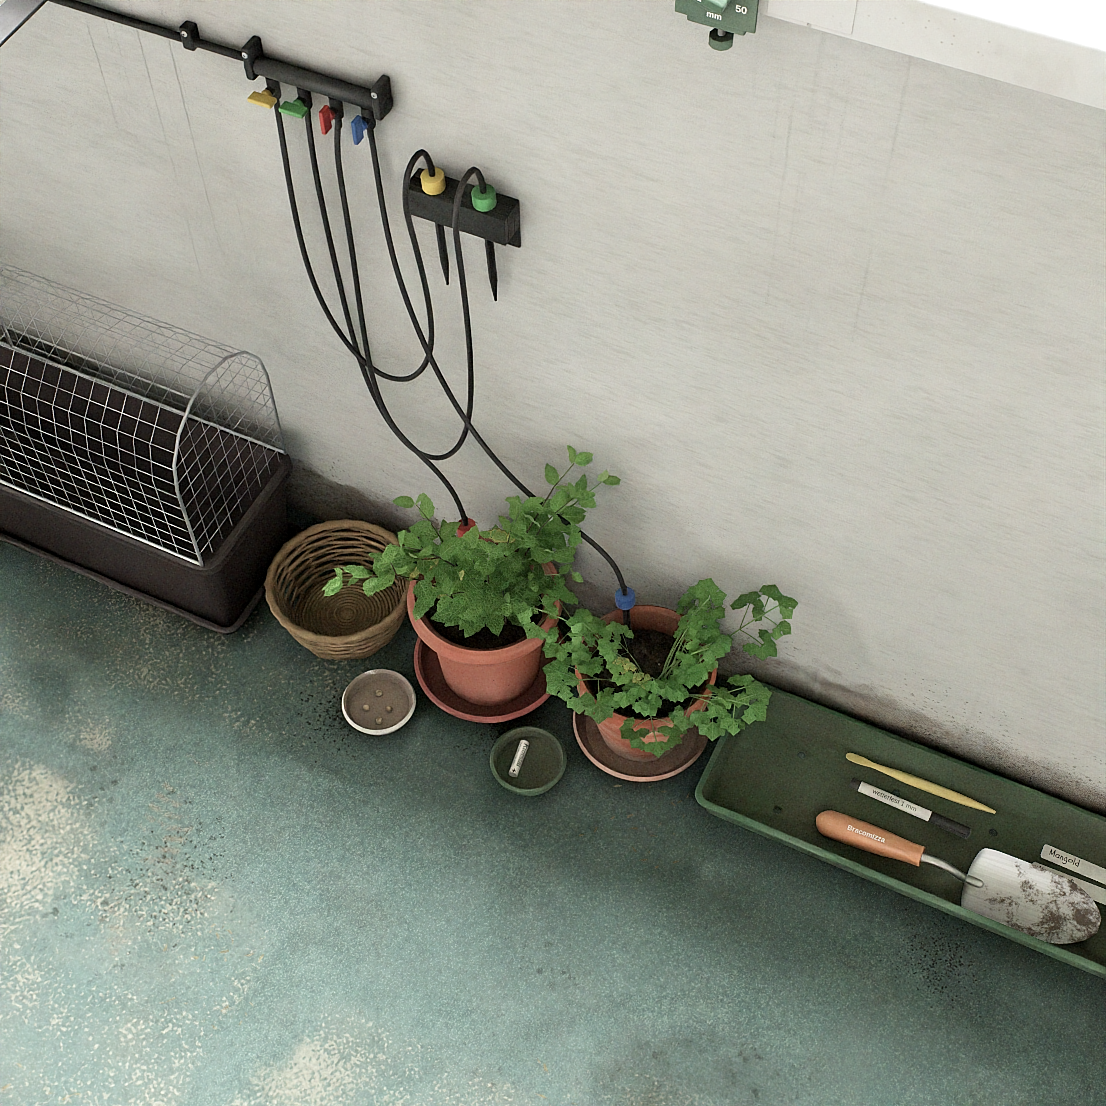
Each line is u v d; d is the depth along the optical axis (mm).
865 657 1672
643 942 1639
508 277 1464
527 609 1605
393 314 1586
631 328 1442
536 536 1617
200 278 1690
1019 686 1590
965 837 1691
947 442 1370
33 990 1617
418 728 1789
